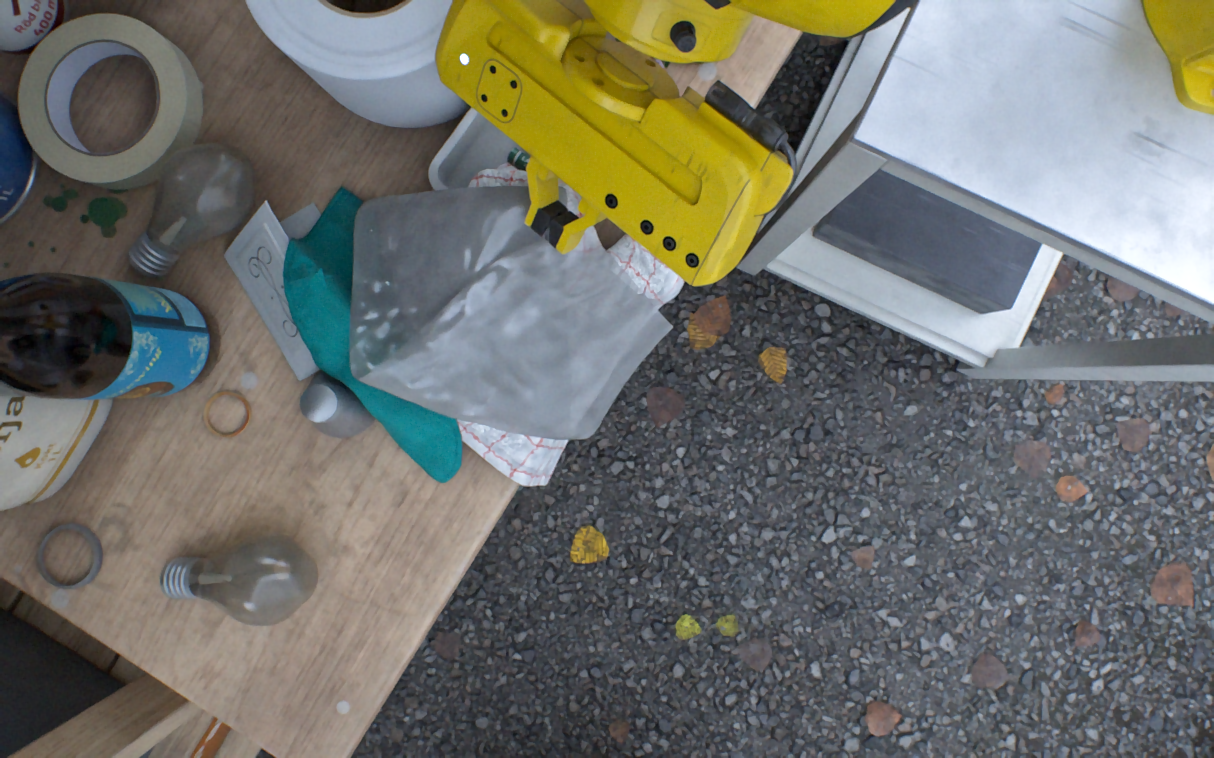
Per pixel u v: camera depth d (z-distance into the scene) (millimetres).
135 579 628
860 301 1285
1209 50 597
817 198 825
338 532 626
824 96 1296
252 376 631
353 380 590
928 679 1401
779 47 632
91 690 823
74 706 790
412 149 635
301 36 531
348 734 621
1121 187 630
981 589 1404
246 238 610
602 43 473
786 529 1413
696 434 1421
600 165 471
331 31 530
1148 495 1404
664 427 1422
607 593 1415
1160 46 633
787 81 1438
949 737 1397
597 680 1410
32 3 608
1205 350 786
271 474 629
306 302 584
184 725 862
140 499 630
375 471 627
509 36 472
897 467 1413
